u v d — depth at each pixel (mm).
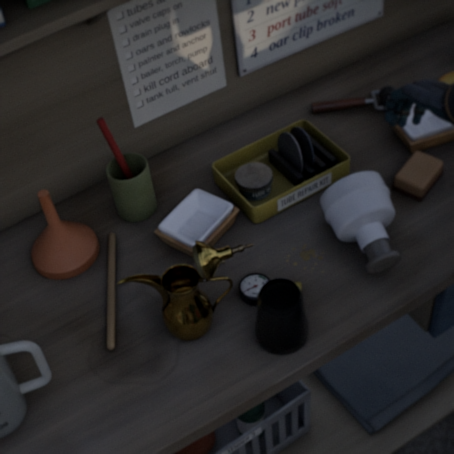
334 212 1154
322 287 1162
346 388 1791
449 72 1471
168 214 1324
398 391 1759
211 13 1276
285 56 1423
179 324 1100
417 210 1234
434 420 1714
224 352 1114
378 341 1866
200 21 1277
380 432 1721
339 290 1153
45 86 1212
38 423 1084
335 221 1156
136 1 1186
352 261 1186
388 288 1139
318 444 1731
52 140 1294
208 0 1254
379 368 1814
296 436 1729
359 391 1779
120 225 1326
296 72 1478
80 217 1357
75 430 1067
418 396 1746
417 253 1174
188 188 1360
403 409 1731
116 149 1267
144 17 1215
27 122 1242
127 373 1118
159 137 1415
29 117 1237
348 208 1131
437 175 1257
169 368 1111
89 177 1394
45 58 1176
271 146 1375
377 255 1122
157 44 1266
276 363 1085
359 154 1347
